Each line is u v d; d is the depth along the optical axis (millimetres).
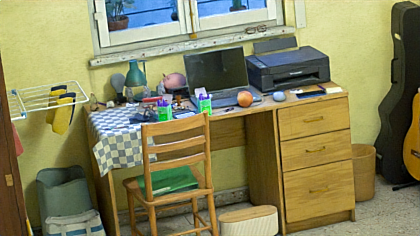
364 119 6496
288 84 5856
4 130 3203
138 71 5746
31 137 5969
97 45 5983
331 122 5744
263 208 5895
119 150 5461
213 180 6331
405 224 5853
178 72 6103
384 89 6481
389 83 6480
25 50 5834
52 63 5894
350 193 5886
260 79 5829
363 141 6533
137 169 6186
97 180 5955
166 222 6223
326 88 5796
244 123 6209
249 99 5606
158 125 5169
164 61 6064
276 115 6053
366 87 6445
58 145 6023
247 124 6166
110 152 5464
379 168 6341
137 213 6244
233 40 6089
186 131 6126
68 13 5846
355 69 6395
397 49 6154
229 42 6085
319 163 5787
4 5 5740
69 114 5517
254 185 6250
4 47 5798
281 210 5819
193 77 5858
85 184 5803
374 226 5873
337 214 5953
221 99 5767
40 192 5803
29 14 5789
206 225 5622
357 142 6523
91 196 6153
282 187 5828
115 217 5571
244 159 6350
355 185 6174
